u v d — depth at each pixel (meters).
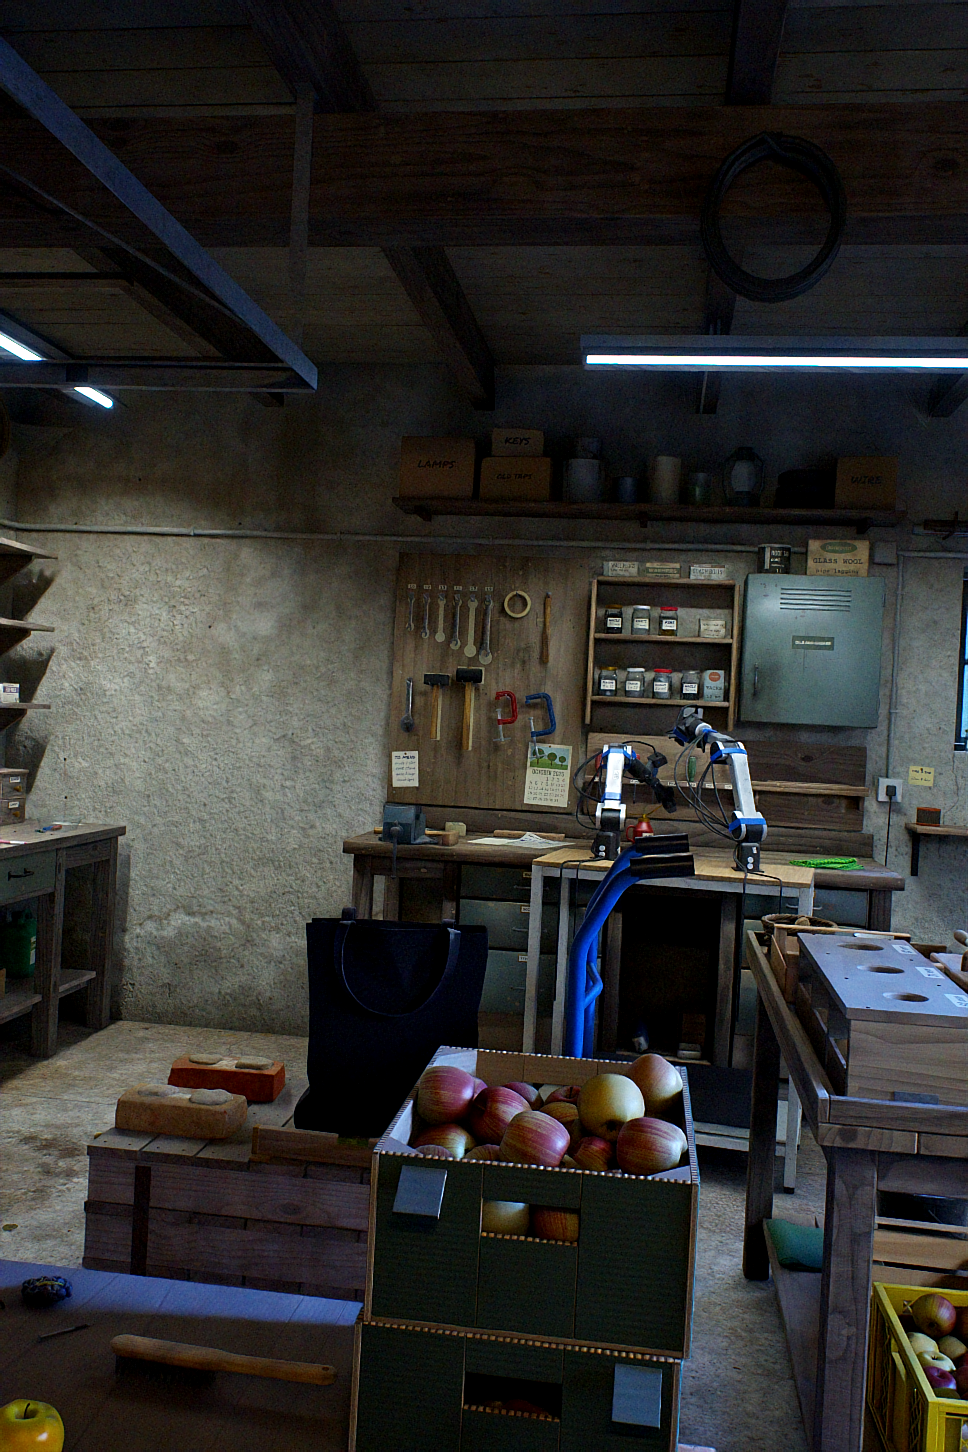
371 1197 1.176
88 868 5.307
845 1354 1.767
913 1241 2.664
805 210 2.469
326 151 2.610
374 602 5.130
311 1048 2.659
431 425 5.097
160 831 5.261
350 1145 2.473
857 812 4.829
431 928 2.757
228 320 4.507
